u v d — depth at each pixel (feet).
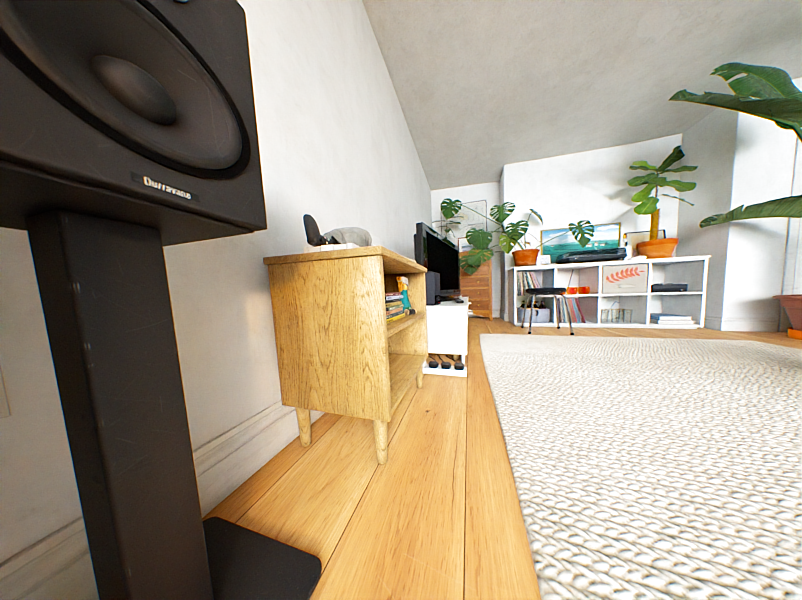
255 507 1.350
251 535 1.145
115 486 0.619
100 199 0.509
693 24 3.899
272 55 1.917
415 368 2.444
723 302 5.707
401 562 1.052
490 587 0.953
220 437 1.422
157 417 0.705
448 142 7.029
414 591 0.949
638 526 1.157
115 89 0.506
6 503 0.781
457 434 1.970
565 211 7.749
